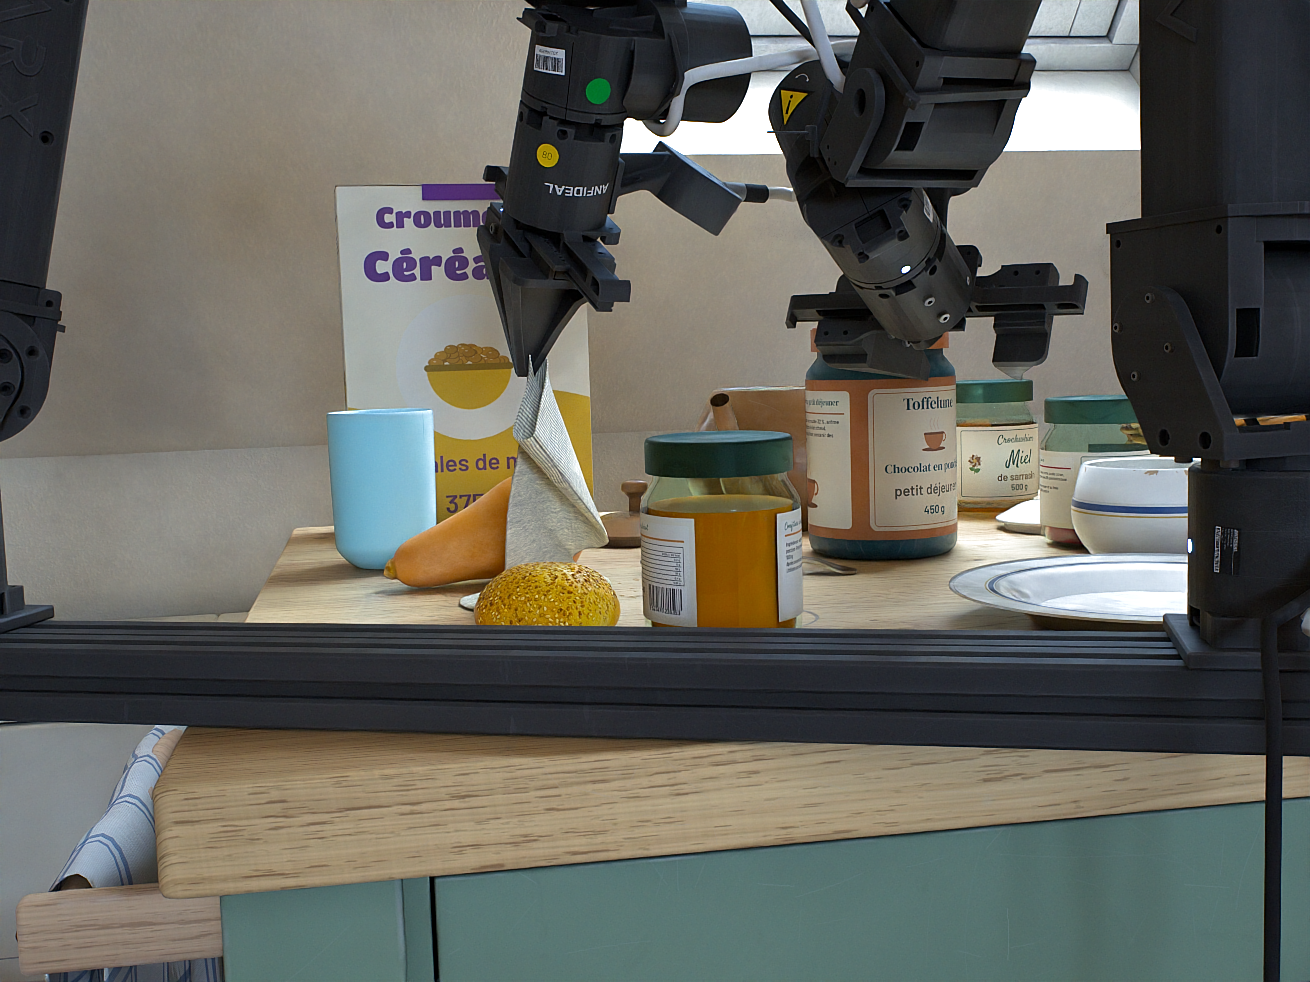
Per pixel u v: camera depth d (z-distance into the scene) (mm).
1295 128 494
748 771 533
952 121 677
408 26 1474
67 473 1853
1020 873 596
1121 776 558
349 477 961
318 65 1492
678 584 676
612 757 524
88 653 583
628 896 569
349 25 1464
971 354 1954
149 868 740
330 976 532
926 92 658
